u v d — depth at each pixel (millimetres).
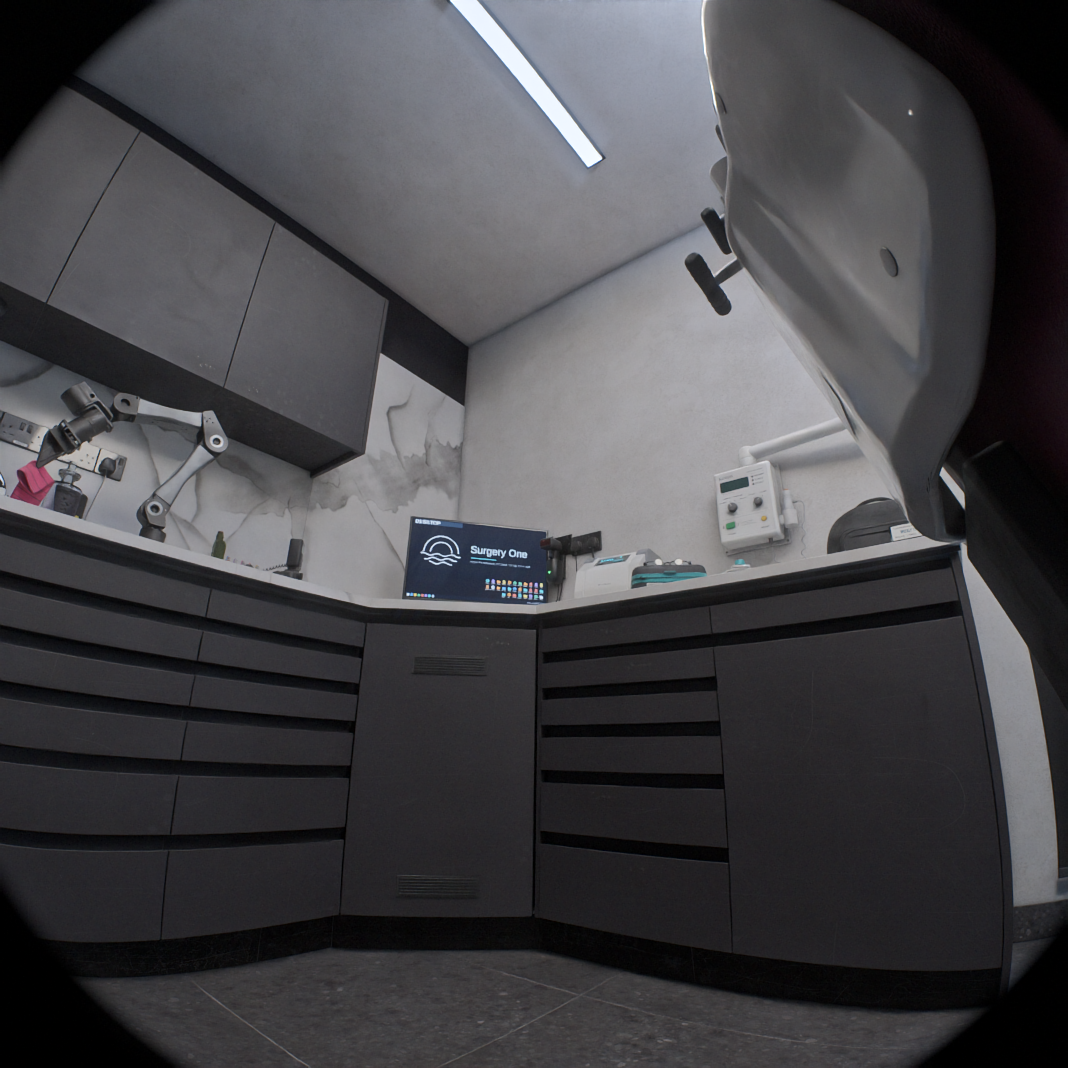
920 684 1085
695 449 2191
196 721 1251
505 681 1656
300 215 2460
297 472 2241
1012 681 1370
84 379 1654
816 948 1040
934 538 443
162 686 1182
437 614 1702
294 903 1292
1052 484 287
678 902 1235
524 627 1754
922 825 1004
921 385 302
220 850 1191
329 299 2108
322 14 1664
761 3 244
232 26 1659
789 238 388
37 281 1291
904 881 990
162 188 1623
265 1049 824
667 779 1377
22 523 1023
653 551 2168
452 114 2041
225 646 1318
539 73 1885
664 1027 992
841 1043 852
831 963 1013
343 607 1614
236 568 1364
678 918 1223
